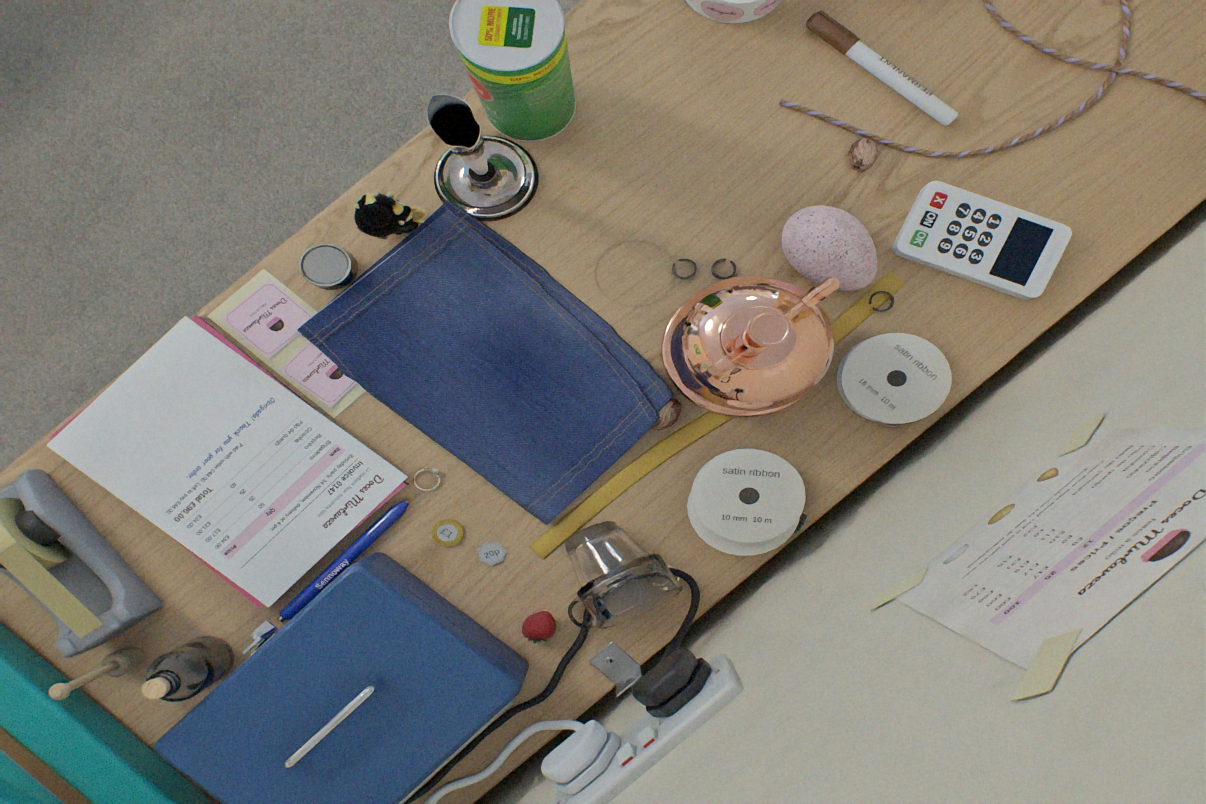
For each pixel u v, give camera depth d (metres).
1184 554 0.407
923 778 0.404
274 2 1.675
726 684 0.660
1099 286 0.861
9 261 1.662
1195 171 0.861
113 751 0.803
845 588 0.693
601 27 0.865
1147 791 0.305
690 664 0.702
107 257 1.663
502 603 0.851
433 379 0.850
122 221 1.664
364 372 0.844
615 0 0.866
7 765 0.797
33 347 1.658
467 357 0.851
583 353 0.851
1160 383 0.602
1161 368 0.624
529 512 0.843
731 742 0.592
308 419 0.841
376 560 0.813
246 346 0.856
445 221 0.850
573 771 0.684
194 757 0.770
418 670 0.772
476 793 0.846
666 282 0.859
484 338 0.852
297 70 1.672
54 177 1.666
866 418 0.854
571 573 0.851
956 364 0.856
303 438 0.840
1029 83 0.863
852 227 0.805
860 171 0.861
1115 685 0.365
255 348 0.855
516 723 0.848
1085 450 0.592
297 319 0.855
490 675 0.772
